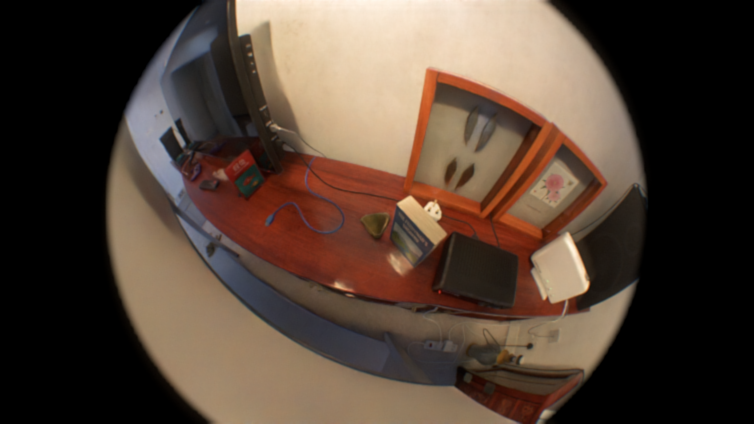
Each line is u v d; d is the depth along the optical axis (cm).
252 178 45.9
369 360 63.8
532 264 36.2
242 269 86.4
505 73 23.1
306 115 55.7
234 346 8.3
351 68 36.9
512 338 72.1
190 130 43.3
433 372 71.8
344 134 58.9
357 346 68.3
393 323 94.3
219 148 47.1
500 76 24.5
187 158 69.6
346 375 14.5
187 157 69.3
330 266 37.5
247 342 10.8
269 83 45.0
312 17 22.5
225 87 21.9
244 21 17.4
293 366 11.5
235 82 20.8
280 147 43.4
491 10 10.1
